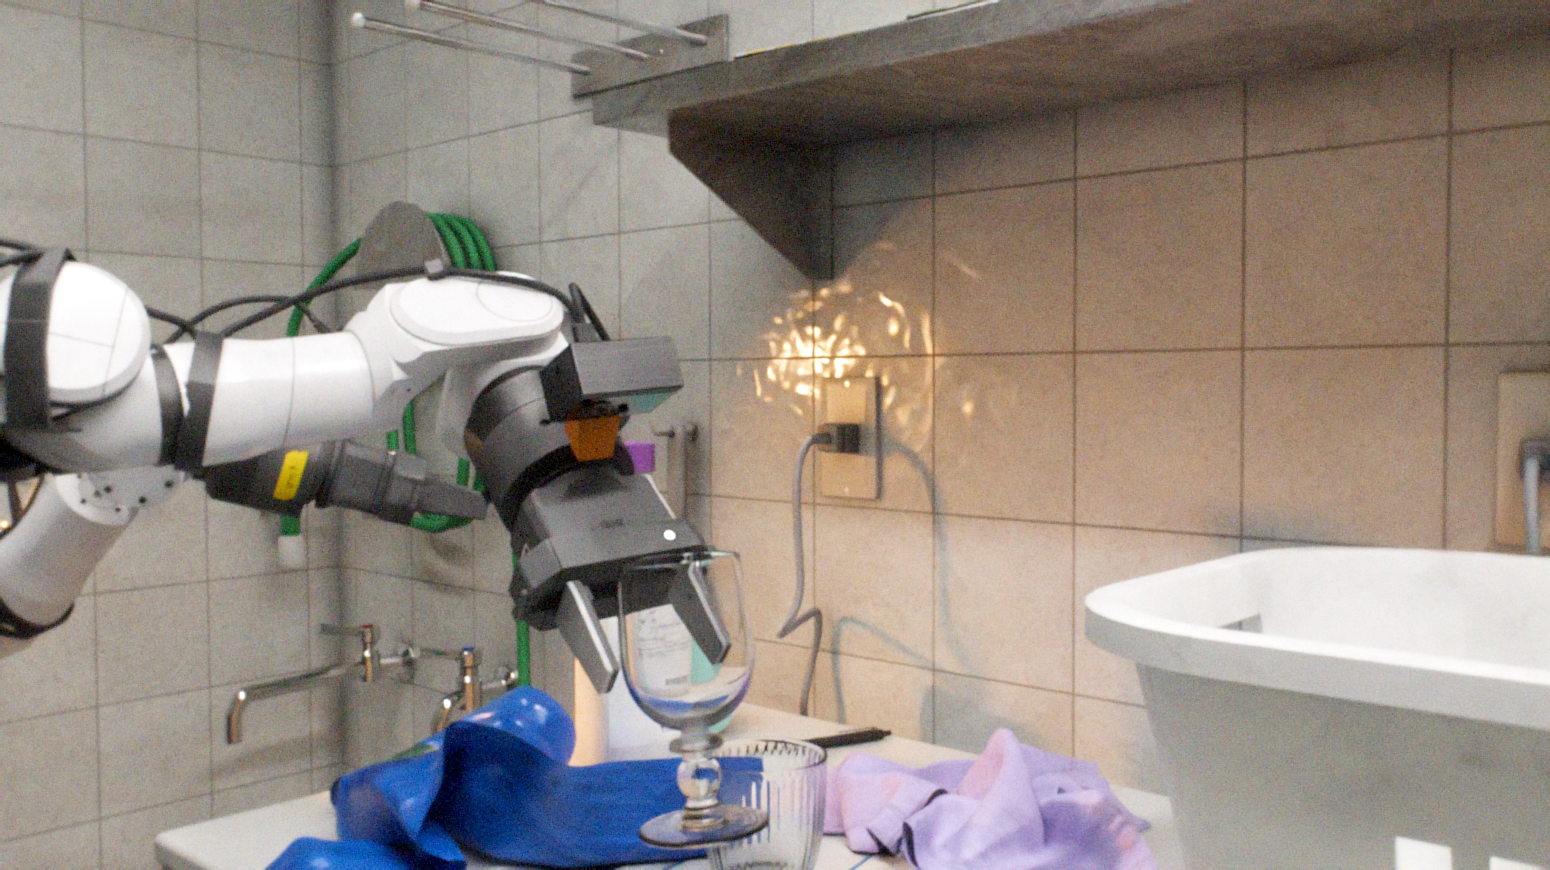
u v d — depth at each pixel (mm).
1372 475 989
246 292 1891
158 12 1792
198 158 1836
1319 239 1010
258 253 1903
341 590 2003
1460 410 947
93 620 1747
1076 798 889
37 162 1685
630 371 738
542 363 848
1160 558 1105
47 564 1025
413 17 1828
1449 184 947
